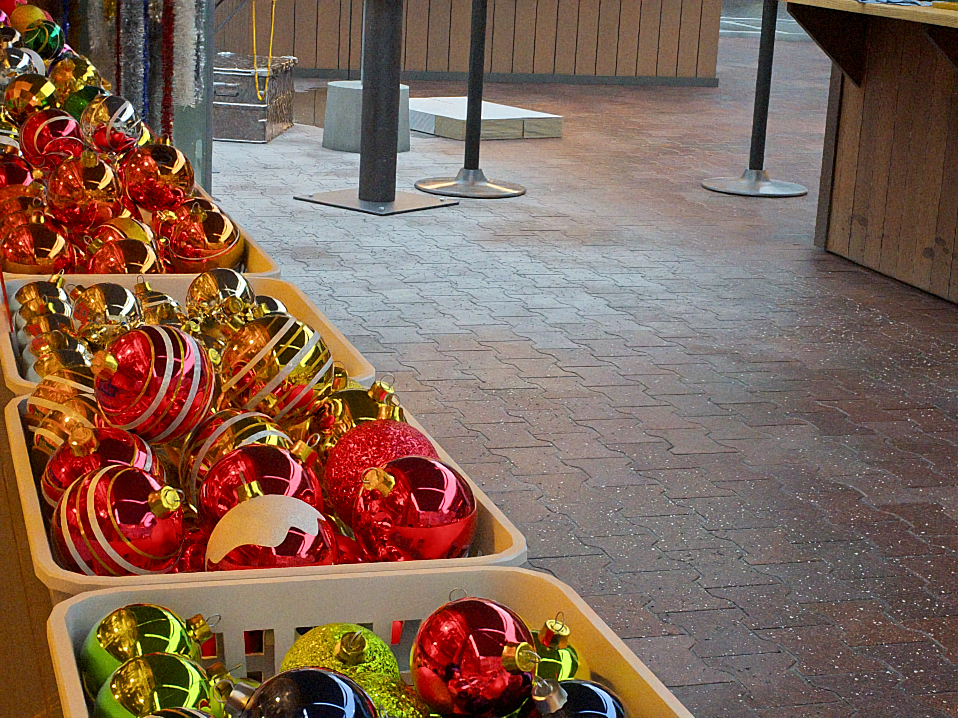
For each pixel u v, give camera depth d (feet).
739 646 10.394
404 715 1.821
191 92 18.213
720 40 57.438
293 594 2.125
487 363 16.370
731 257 21.936
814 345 17.718
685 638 10.460
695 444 14.235
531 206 24.801
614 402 15.310
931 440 14.702
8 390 3.730
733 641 10.460
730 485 13.276
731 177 27.884
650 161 29.723
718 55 51.621
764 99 26.975
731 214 25.010
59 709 2.324
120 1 17.901
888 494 13.267
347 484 2.497
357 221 22.972
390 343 16.914
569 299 19.175
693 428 14.697
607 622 10.632
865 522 12.653
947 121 19.898
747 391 15.914
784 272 21.211
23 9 8.256
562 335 17.564
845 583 11.471
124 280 3.669
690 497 12.965
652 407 15.222
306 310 3.523
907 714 9.631
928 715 9.633
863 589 11.378
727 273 20.938
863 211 21.675
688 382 16.090
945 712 9.688
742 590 11.240
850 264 21.905
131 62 18.007
